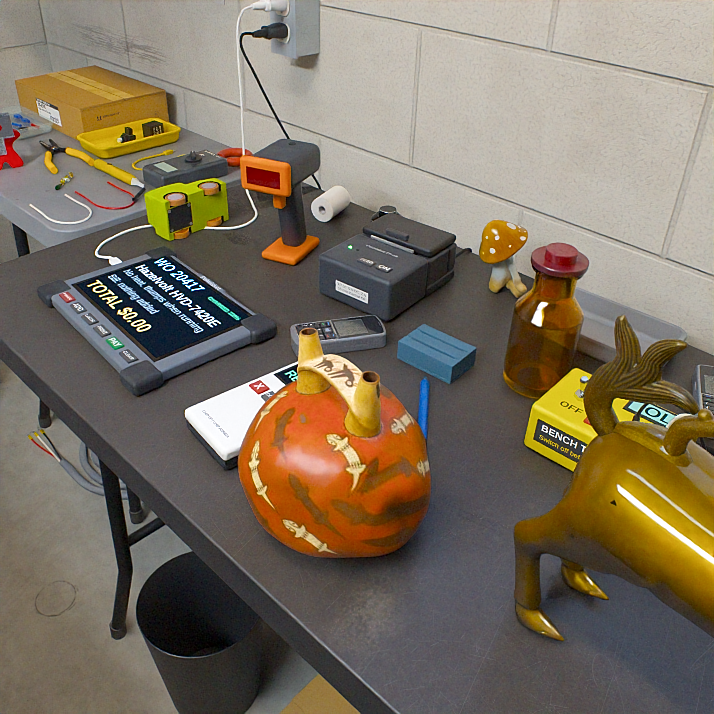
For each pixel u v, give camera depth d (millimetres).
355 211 1116
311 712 1072
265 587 542
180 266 919
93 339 783
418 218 1112
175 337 785
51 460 1691
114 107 1357
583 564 430
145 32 1437
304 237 991
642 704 470
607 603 535
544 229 955
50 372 757
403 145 1072
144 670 1260
